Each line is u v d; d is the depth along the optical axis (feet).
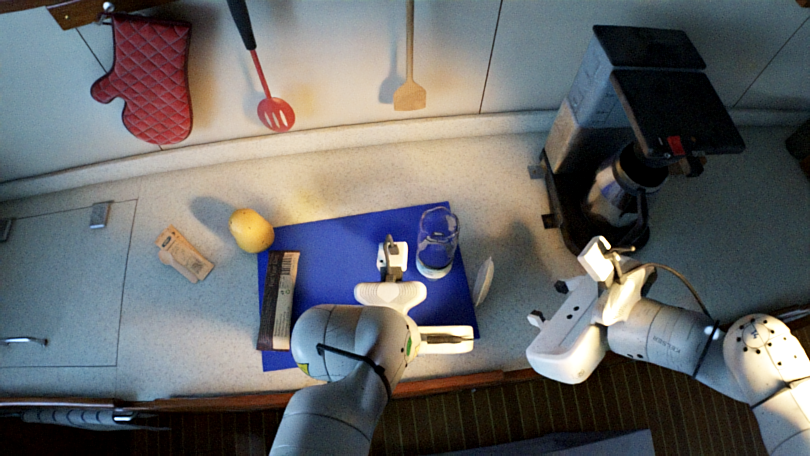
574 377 1.603
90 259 2.566
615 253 1.414
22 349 2.268
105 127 2.401
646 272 1.756
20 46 1.713
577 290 1.851
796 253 2.651
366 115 2.747
